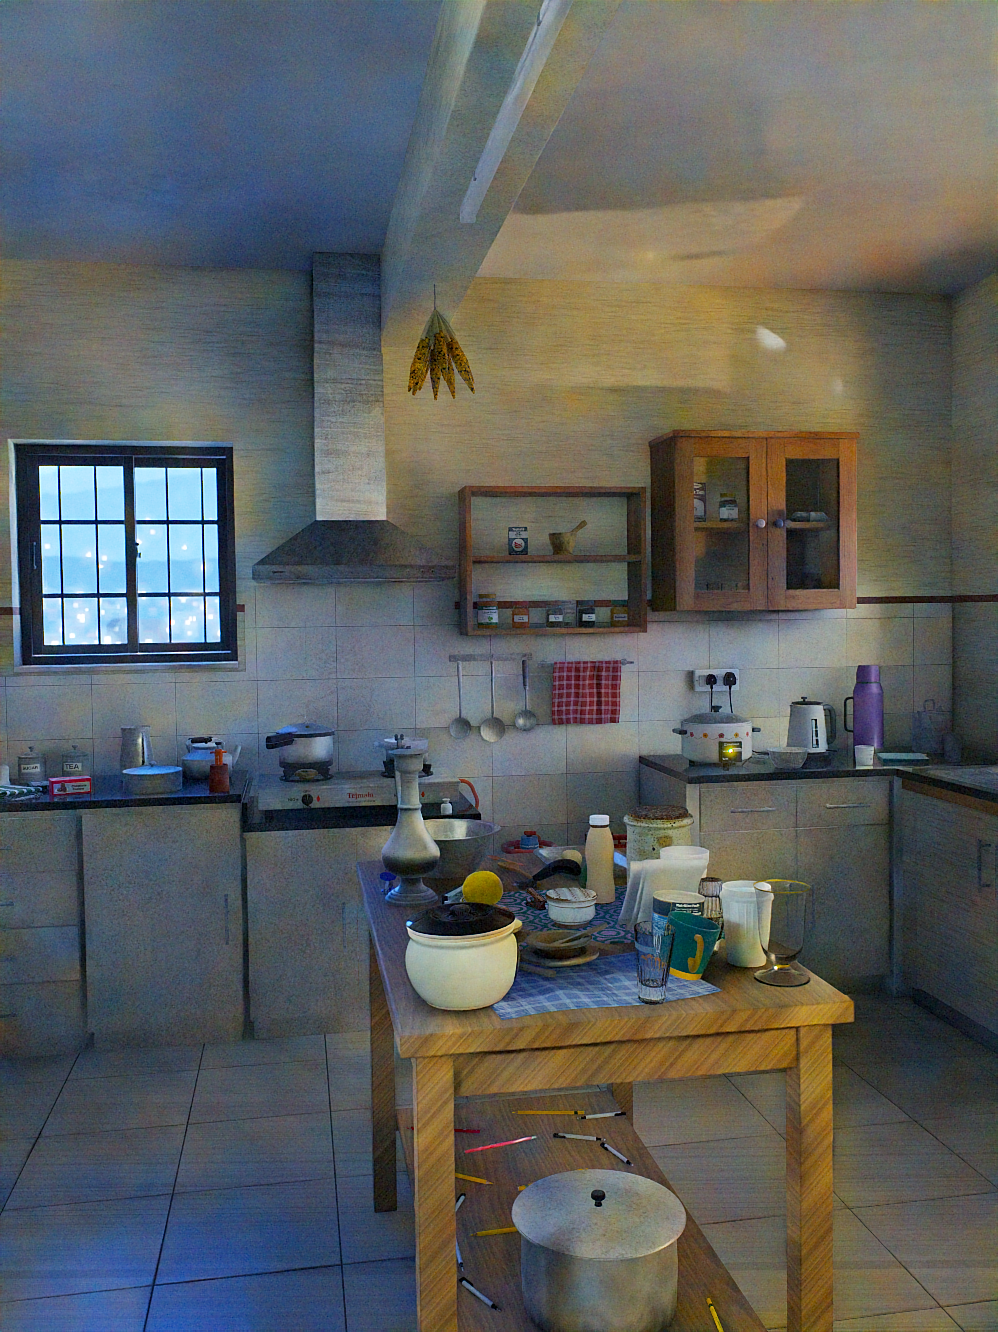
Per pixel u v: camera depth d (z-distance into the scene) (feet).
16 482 14.222
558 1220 6.415
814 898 13.718
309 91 9.477
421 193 9.561
